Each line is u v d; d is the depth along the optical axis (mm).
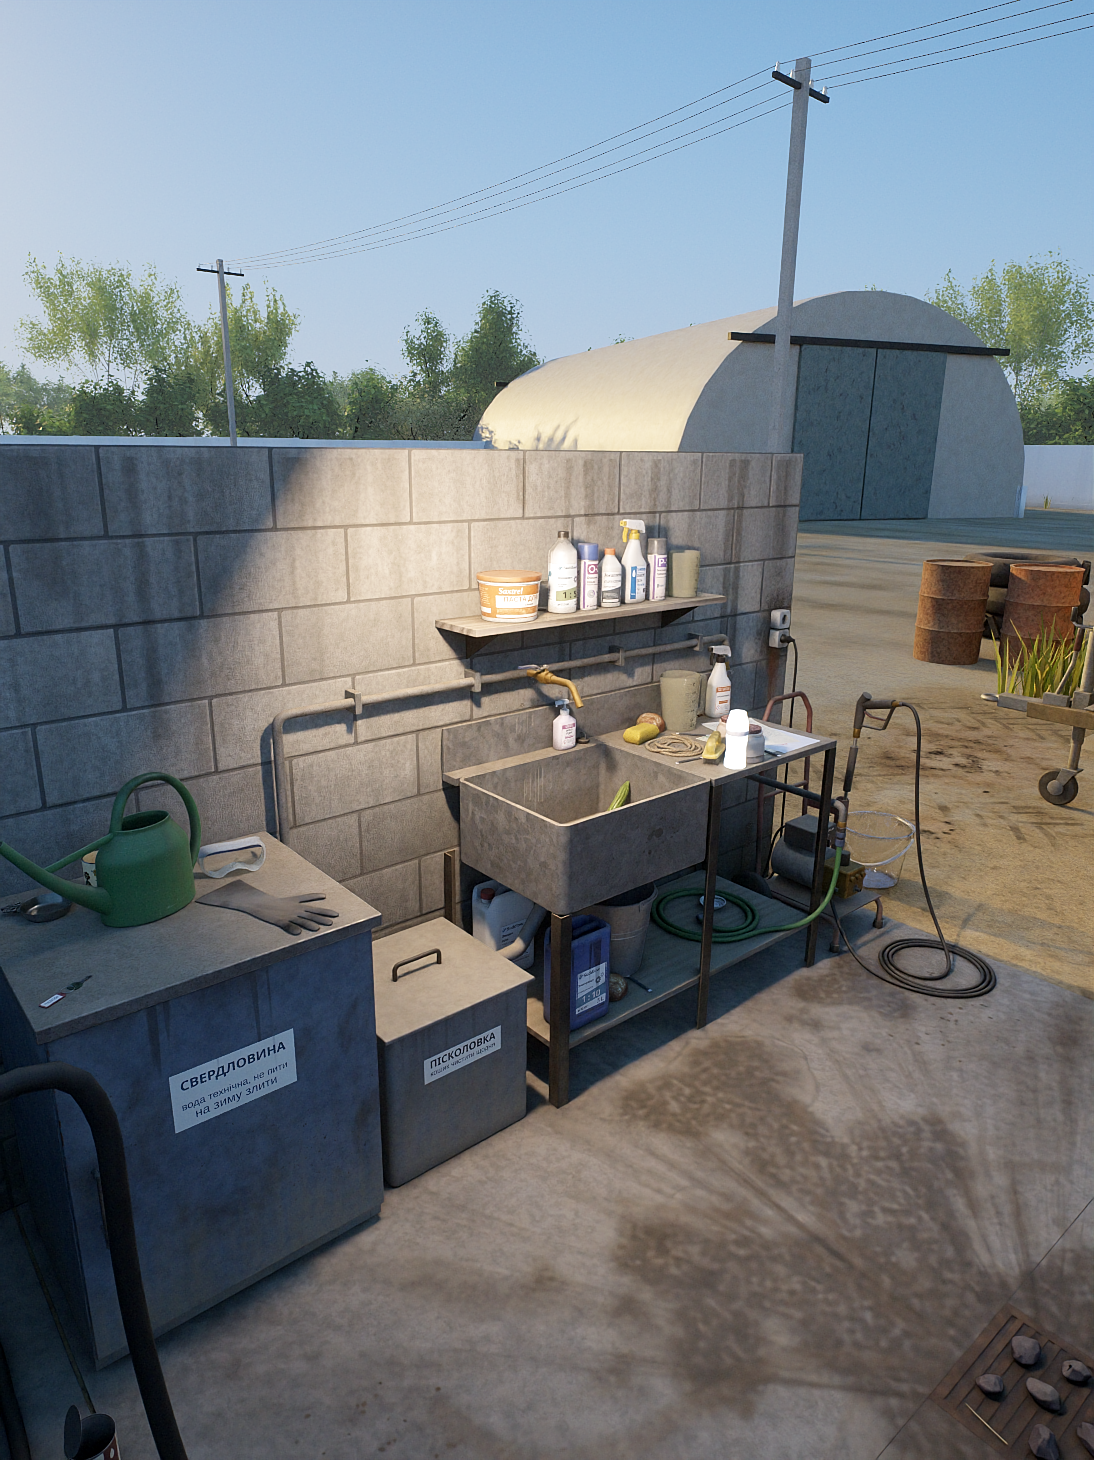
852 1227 2263
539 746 3042
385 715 2674
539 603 2952
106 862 1935
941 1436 1780
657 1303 2056
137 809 2279
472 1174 2419
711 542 3414
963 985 3306
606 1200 2339
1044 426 39493
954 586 8222
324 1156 2116
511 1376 1890
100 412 40098
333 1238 2217
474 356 43682
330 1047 2059
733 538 3490
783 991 3259
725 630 3577
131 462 2095
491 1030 2461
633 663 3289
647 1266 2149
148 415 40827
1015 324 43473
